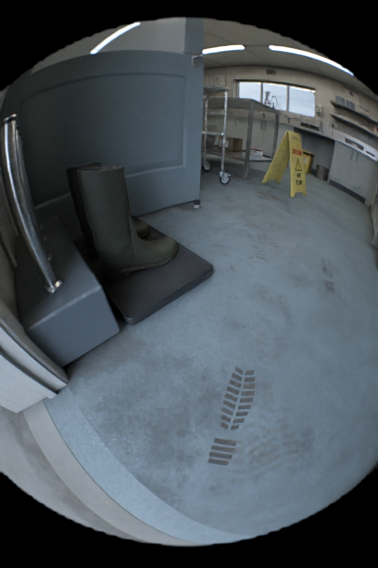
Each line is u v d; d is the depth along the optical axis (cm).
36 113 36.2
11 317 25.9
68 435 30.3
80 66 28.4
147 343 52.0
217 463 28.9
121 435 33.3
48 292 37.1
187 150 94.2
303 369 45.0
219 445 32.4
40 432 28.2
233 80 260.0
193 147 94.7
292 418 35.3
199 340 53.1
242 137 312.2
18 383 28.0
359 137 162.2
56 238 54.1
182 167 100.2
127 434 33.7
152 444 32.4
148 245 65.3
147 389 42.7
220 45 118.8
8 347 23.8
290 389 41.3
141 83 53.2
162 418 37.5
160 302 58.3
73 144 59.2
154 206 106.4
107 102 53.4
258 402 39.8
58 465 22.3
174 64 49.7
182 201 115.6
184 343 52.4
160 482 24.8
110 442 31.5
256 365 47.3
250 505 17.7
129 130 69.9
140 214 104.3
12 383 26.5
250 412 38.1
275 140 173.4
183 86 64.2
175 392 42.4
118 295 59.8
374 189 170.0
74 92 40.0
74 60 22.3
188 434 34.7
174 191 107.7
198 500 20.8
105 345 50.7
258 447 31.0
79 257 46.5
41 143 48.9
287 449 29.1
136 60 39.9
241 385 43.5
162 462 29.1
